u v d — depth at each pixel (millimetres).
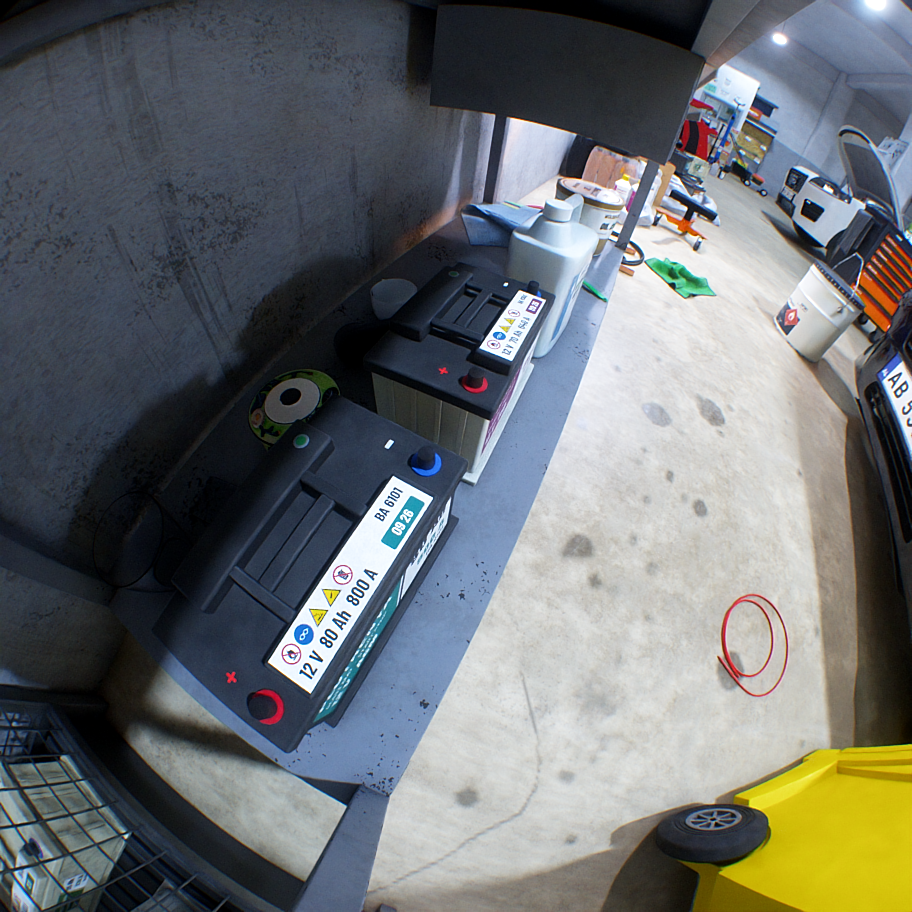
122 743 358
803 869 131
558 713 516
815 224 2189
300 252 560
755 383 1009
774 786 366
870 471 913
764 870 173
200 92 212
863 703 481
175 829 266
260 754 430
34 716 232
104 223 223
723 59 262
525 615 596
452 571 465
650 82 321
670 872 343
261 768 417
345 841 190
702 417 880
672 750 480
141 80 138
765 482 798
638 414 850
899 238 980
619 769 466
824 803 249
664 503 732
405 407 459
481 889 346
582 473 747
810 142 3900
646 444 806
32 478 252
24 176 97
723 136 4230
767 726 489
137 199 244
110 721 383
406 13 330
